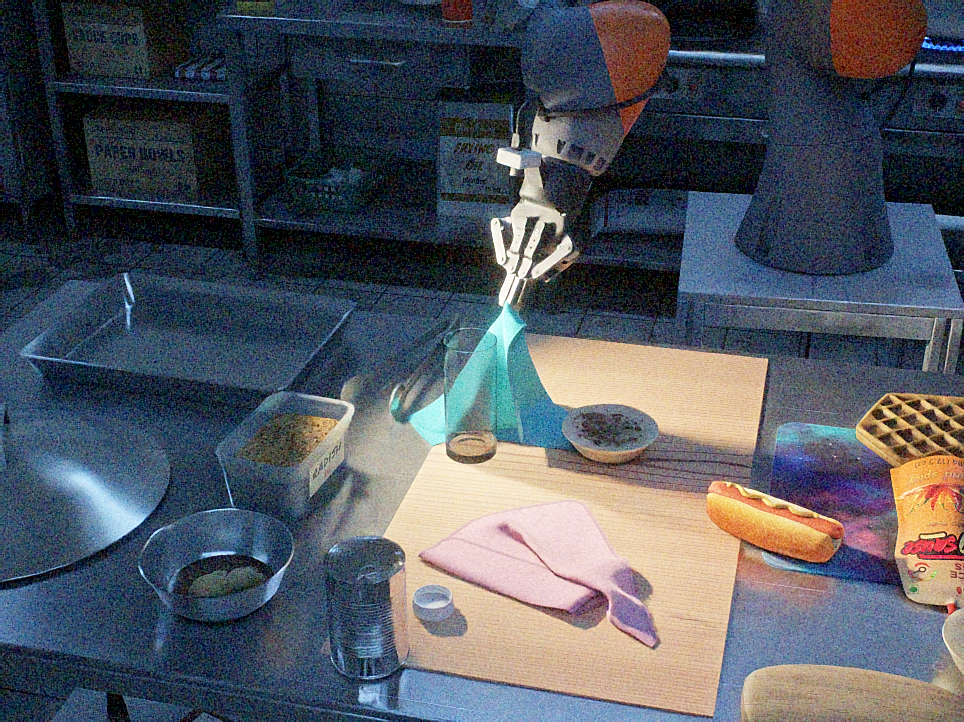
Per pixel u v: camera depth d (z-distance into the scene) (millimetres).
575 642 1323
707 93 3469
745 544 1470
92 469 1520
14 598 1393
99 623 1357
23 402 1755
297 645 1325
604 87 1531
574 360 1845
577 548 1458
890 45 1882
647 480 1579
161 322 1960
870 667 1293
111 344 1899
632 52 1528
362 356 1864
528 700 1255
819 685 1225
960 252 3766
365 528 1501
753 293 1987
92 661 1309
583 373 1812
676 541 1471
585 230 3923
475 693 1263
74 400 1759
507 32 3464
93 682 1321
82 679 1323
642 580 1410
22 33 4096
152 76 4137
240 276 4113
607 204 3916
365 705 1250
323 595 1395
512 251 1594
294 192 4046
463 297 3973
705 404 1736
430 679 1281
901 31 1874
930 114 3353
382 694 1263
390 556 1267
